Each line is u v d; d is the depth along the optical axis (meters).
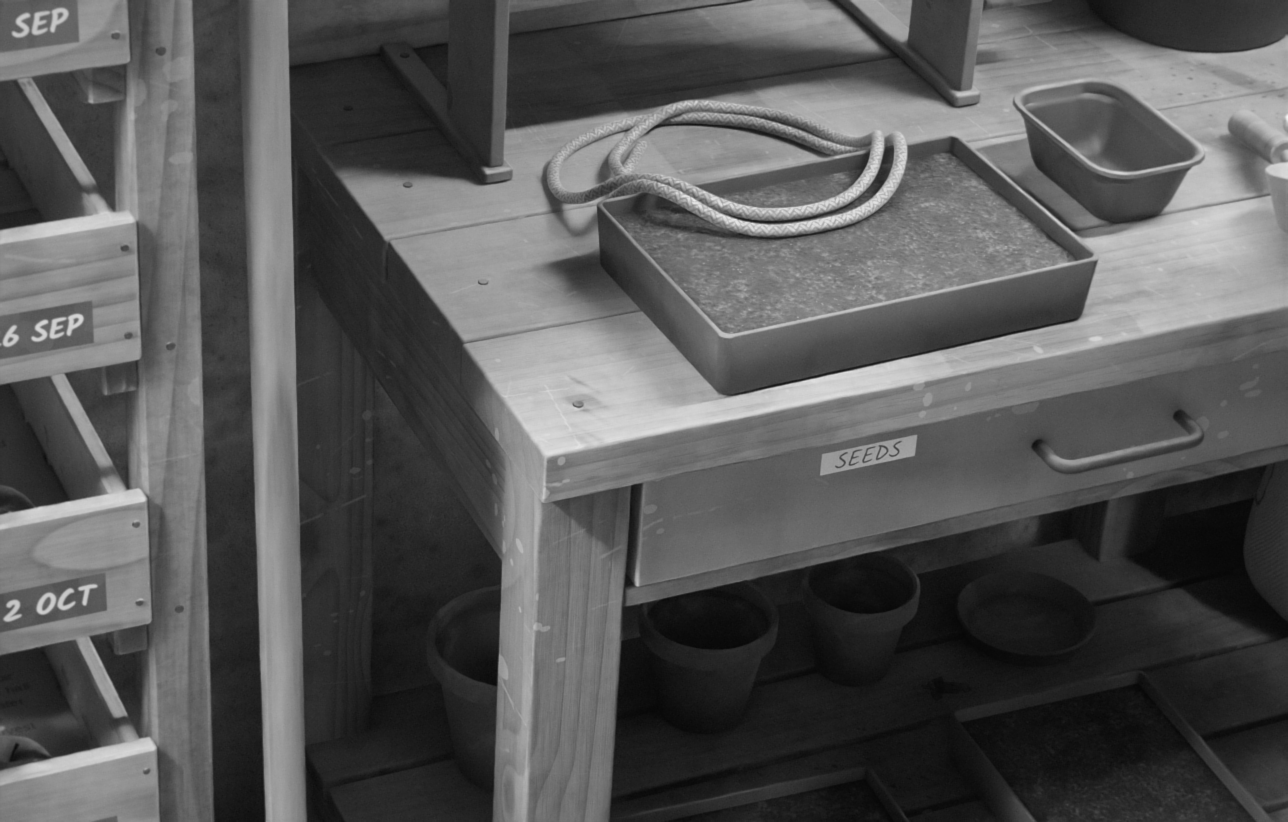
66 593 1.952
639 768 2.790
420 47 2.516
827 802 2.703
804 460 2.171
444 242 2.259
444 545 2.838
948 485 2.243
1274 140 2.378
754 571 2.218
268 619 2.048
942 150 2.334
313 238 2.494
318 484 2.640
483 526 2.243
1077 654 2.969
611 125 2.407
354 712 2.793
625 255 2.188
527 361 2.130
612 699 2.219
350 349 2.579
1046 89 2.403
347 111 2.421
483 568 2.872
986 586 3.024
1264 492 2.989
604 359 2.138
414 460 2.771
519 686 2.199
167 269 1.866
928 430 2.206
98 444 2.007
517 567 2.156
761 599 2.833
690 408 2.092
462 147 2.361
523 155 2.377
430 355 2.280
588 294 2.210
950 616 3.009
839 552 2.243
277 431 1.973
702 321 2.094
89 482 2.012
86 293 1.842
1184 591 3.065
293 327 1.945
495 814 2.304
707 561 2.184
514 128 2.413
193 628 2.020
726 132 2.427
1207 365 2.250
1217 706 2.914
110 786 2.051
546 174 2.354
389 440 2.747
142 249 1.852
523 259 2.246
